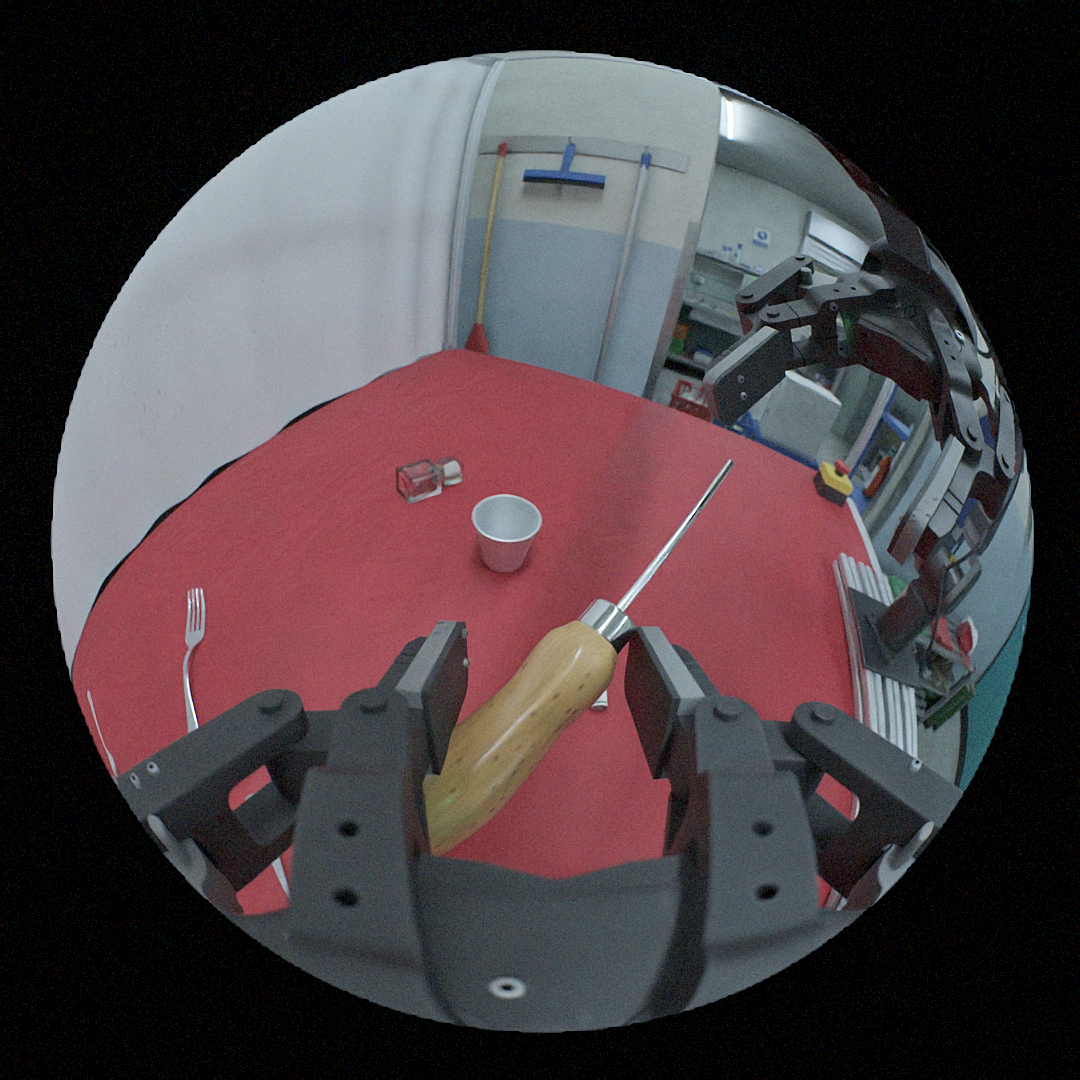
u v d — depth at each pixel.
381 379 0.728
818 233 2.290
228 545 0.361
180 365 0.312
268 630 0.302
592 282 0.968
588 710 0.306
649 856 0.217
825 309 0.093
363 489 0.466
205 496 0.410
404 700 0.059
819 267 5.729
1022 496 0.402
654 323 0.982
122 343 0.173
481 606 0.368
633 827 0.235
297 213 0.344
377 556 0.392
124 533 0.291
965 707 1.010
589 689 0.083
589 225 0.850
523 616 0.367
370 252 0.530
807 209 2.231
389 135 0.346
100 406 0.176
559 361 1.177
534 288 1.041
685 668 0.075
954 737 0.933
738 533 0.517
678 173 0.643
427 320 0.805
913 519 0.059
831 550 0.531
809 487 0.679
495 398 0.710
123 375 0.209
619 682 0.329
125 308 0.132
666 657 0.080
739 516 0.549
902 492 0.899
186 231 0.157
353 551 0.391
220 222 0.213
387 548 0.402
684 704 0.064
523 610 0.372
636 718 0.087
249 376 0.435
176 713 0.210
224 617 0.297
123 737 0.147
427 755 0.066
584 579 0.413
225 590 0.319
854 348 0.099
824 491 0.651
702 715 0.057
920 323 0.068
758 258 2.995
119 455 0.253
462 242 0.717
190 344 0.312
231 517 0.393
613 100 0.491
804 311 0.099
